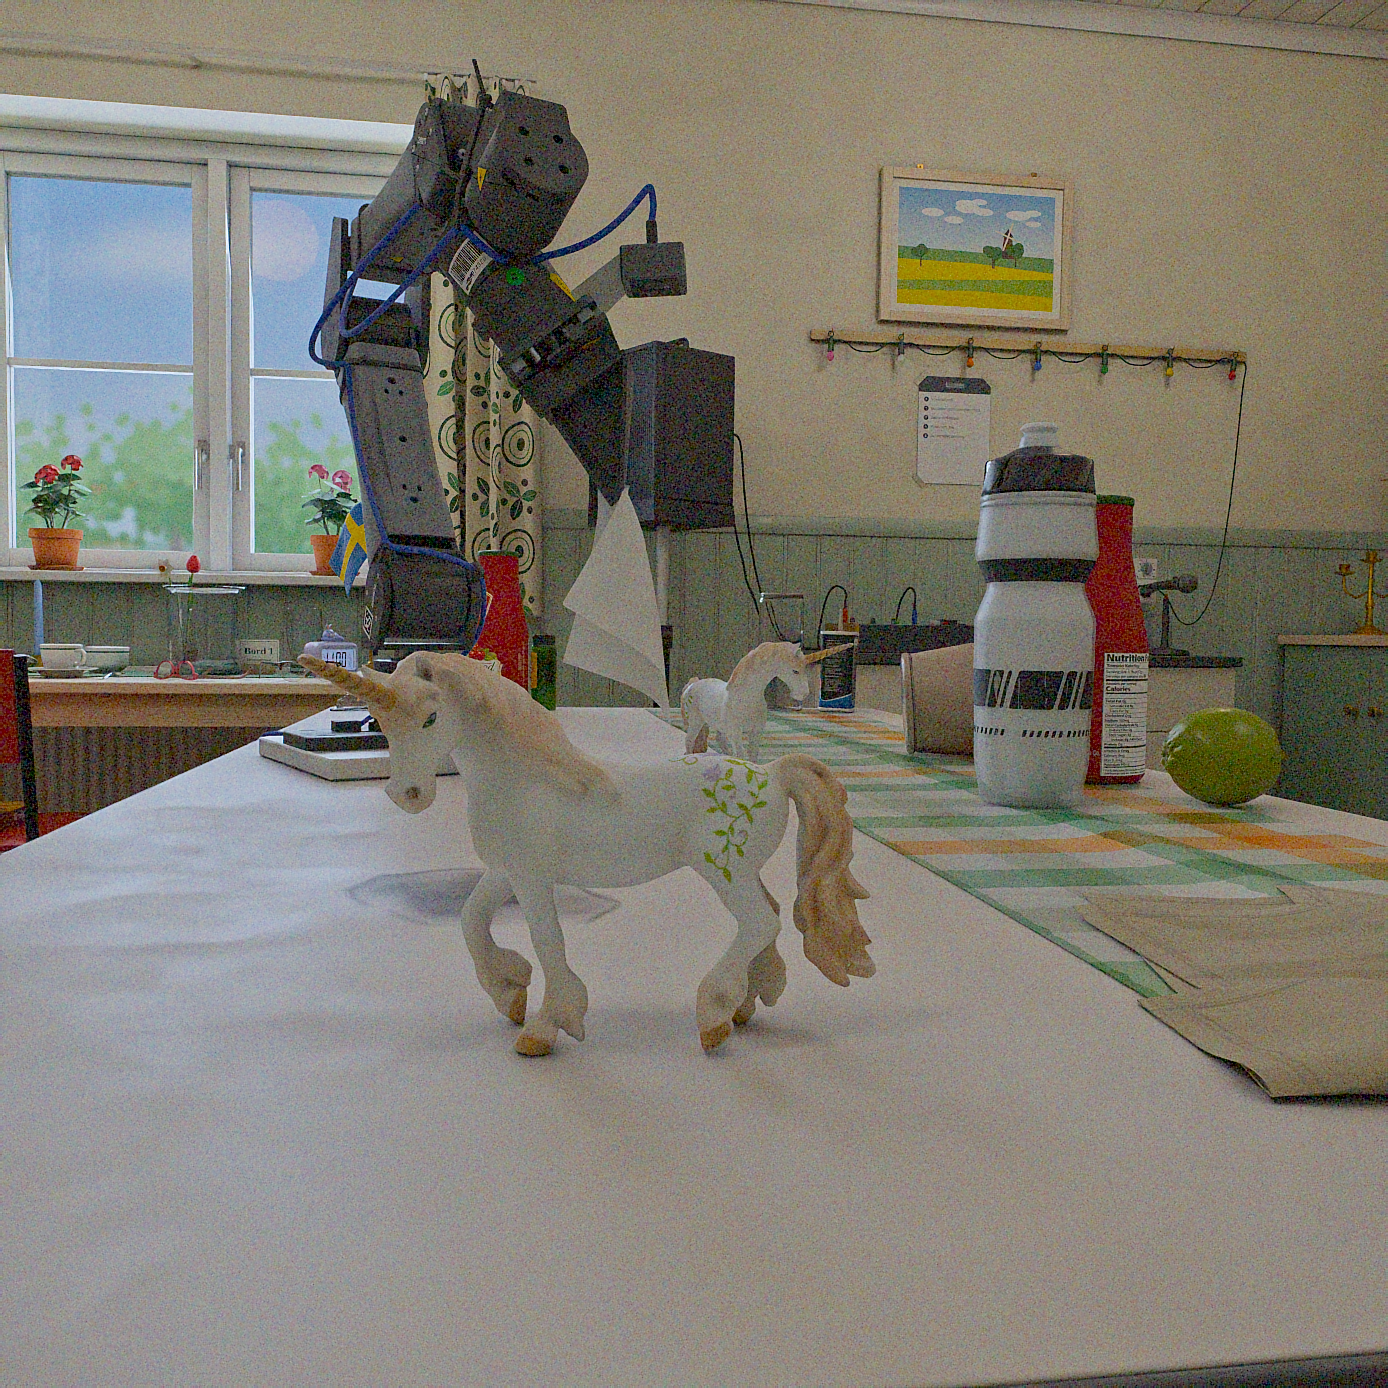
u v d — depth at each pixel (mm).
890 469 3355
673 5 3202
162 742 3008
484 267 777
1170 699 3038
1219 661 3041
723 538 3290
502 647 1536
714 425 2940
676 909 460
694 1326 184
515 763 300
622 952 397
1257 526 3532
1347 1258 207
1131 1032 324
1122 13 3358
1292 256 3507
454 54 3123
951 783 840
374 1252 205
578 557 3233
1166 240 3445
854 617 3357
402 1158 241
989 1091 281
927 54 3313
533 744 300
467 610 940
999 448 3400
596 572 793
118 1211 218
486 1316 186
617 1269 200
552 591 3227
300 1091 275
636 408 2891
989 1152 247
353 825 644
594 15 3172
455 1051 302
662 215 3225
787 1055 303
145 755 3004
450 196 800
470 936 319
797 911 314
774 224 3272
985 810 725
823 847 313
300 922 432
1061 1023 331
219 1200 222
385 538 903
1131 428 3457
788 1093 278
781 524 3306
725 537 3291
